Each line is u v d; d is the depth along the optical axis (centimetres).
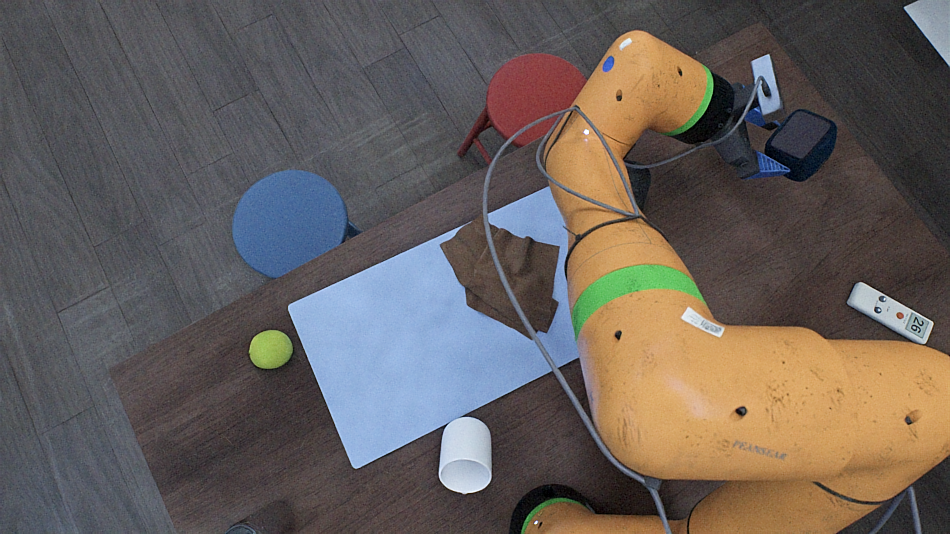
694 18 199.5
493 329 96.0
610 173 63.3
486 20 197.6
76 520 155.0
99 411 162.3
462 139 186.0
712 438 37.0
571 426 92.7
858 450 38.6
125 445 160.2
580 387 94.3
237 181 180.8
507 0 199.9
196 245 175.2
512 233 100.3
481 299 97.1
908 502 160.3
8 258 173.1
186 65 190.9
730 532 57.6
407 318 96.2
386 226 100.7
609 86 66.2
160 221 177.0
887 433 38.1
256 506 88.7
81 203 177.9
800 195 103.7
